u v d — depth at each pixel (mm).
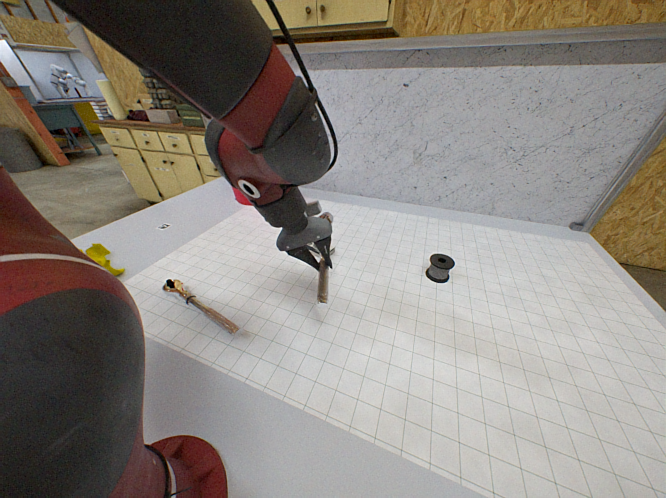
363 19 1313
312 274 707
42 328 142
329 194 1220
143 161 2261
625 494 328
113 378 156
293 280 686
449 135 914
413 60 826
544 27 1304
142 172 2358
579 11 1233
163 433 386
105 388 151
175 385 448
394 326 556
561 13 1257
